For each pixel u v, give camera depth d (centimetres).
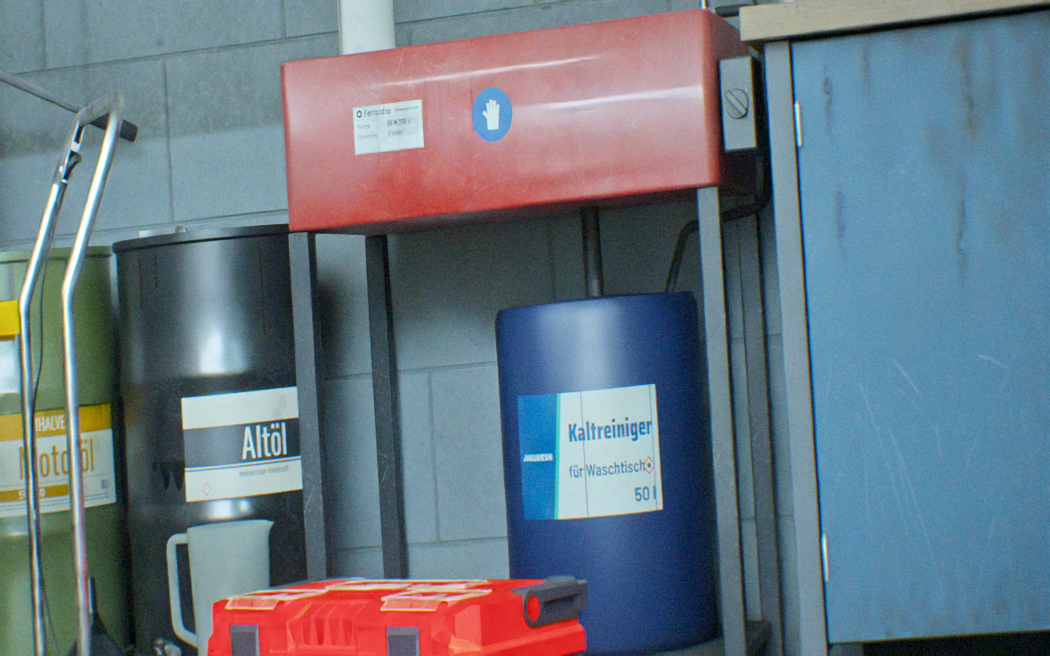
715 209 412.8
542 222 476.9
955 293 390.0
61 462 458.7
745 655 410.3
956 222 390.2
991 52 389.2
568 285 475.4
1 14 507.3
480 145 423.3
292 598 363.7
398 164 427.1
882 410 392.7
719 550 411.7
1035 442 386.4
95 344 466.1
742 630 410.4
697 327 441.5
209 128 495.1
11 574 455.3
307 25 490.0
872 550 392.7
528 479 434.6
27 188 505.1
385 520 475.5
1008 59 388.5
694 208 469.2
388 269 479.2
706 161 413.1
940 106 391.1
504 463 443.7
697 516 435.2
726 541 411.4
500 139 422.4
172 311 449.5
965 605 388.8
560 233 475.9
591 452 428.3
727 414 411.7
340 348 487.1
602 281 446.4
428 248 482.8
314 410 430.5
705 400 468.1
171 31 497.5
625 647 426.9
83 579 370.1
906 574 391.3
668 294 434.1
